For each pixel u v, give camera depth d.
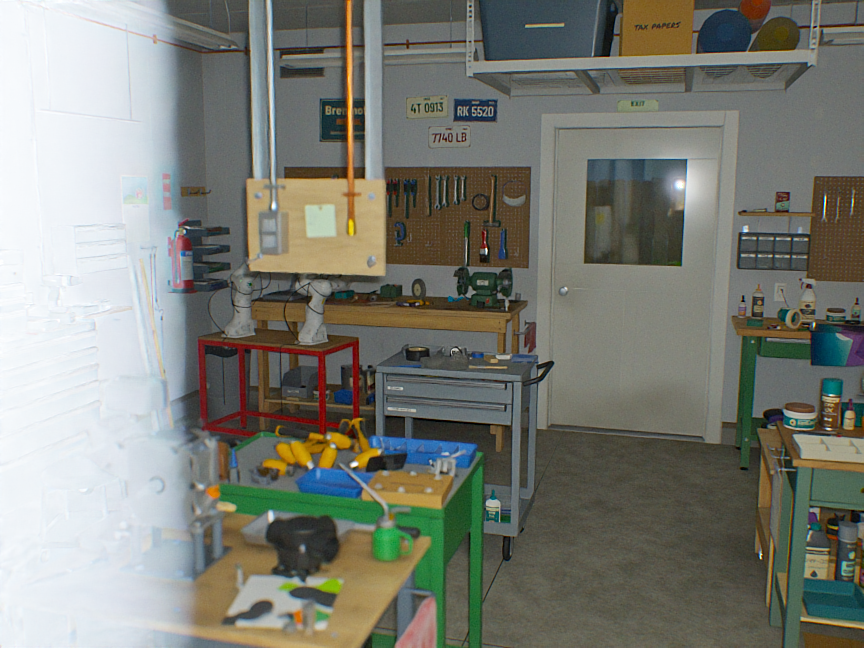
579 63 4.218
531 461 4.056
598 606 3.381
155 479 1.869
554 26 4.286
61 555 3.818
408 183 5.837
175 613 1.717
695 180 5.433
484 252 5.705
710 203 5.429
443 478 2.287
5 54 4.372
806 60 3.937
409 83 5.754
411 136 5.807
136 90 5.432
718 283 5.385
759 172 5.233
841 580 3.058
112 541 1.979
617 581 3.596
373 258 2.035
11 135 4.438
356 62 4.966
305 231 2.076
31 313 4.637
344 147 5.952
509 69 4.317
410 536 2.079
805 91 5.094
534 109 5.551
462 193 5.693
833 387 3.025
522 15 4.323
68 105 4.838
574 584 3.567
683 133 5.410
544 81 5.119
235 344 5.222
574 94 5.375
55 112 3.615
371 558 1.976
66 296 4.899
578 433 5.755
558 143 5.635
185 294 6.092
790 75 5.103
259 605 1.746
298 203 2.070
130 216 5.431
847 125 5.059
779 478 2.913
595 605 3.389
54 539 3.803
